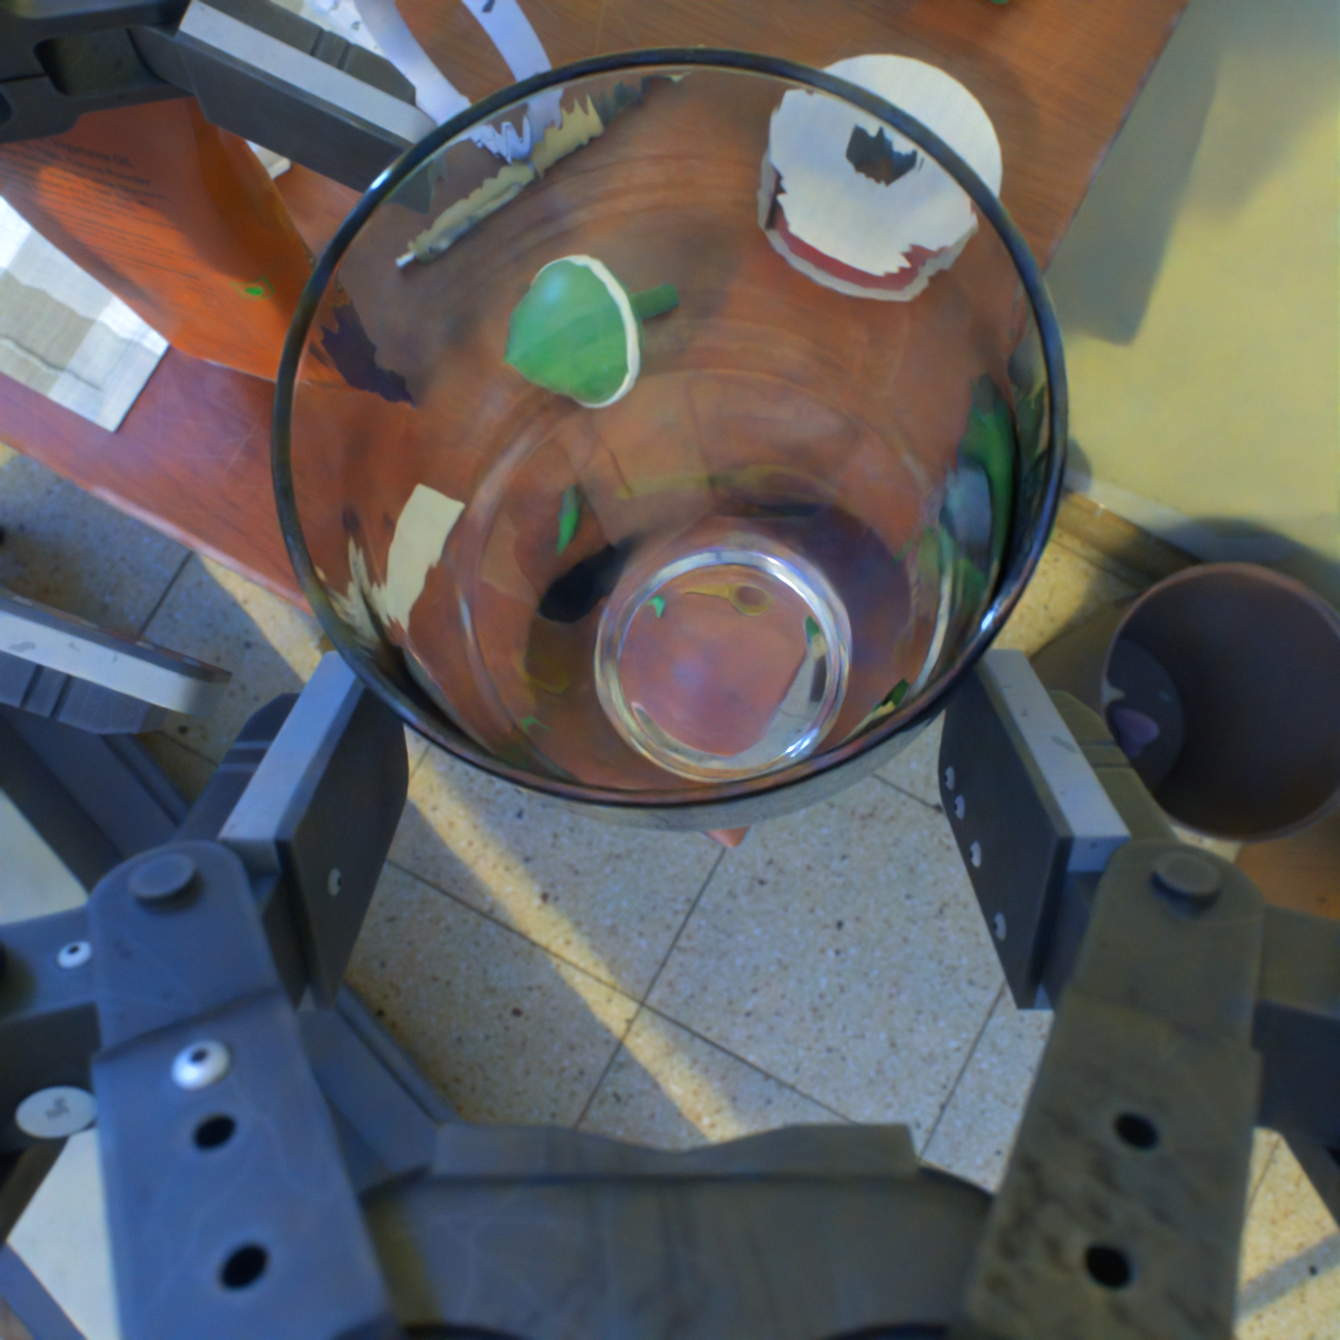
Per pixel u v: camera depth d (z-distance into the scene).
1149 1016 0.068
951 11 0.396
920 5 0.396
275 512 0.363
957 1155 1.097
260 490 0.363
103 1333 0.814
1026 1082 1.109
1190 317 0.767
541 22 0.389
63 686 0.145
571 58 0.388
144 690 0.144
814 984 1.112
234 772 0.108
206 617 1.133
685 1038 1.101
